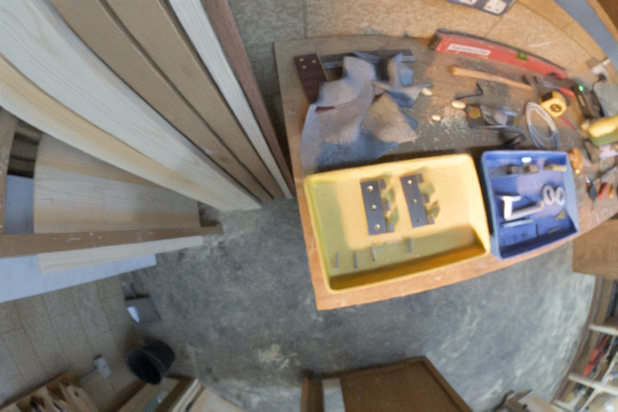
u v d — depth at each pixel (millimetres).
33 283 396
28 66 80
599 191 387
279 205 1289
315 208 381
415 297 1266
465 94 396
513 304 1258
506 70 400
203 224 1286
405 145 391
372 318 1262
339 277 379
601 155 331
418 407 807
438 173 386
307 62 379
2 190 150
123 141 385
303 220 386
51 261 343
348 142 378
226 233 1284
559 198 374
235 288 1271
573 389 938
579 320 1234
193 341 1256
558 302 1250
